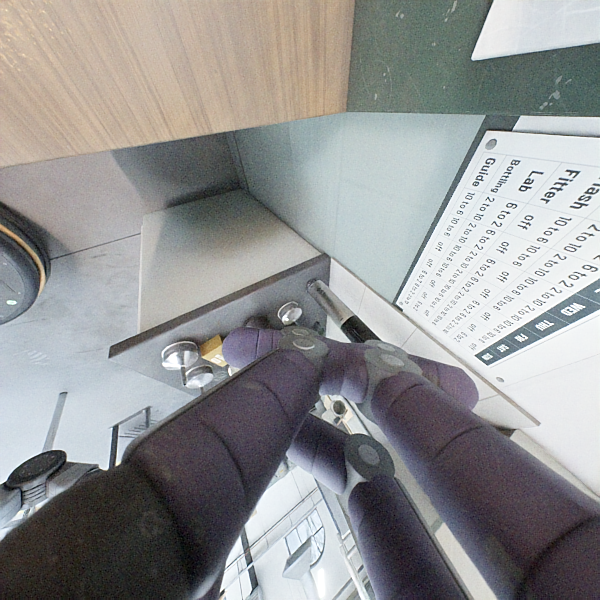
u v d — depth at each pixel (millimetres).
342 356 72
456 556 220
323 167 432
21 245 687
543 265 197
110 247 962
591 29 120
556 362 221
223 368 637
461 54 175
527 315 226
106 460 2189
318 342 78
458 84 185
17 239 673
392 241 355
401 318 409
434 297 324
